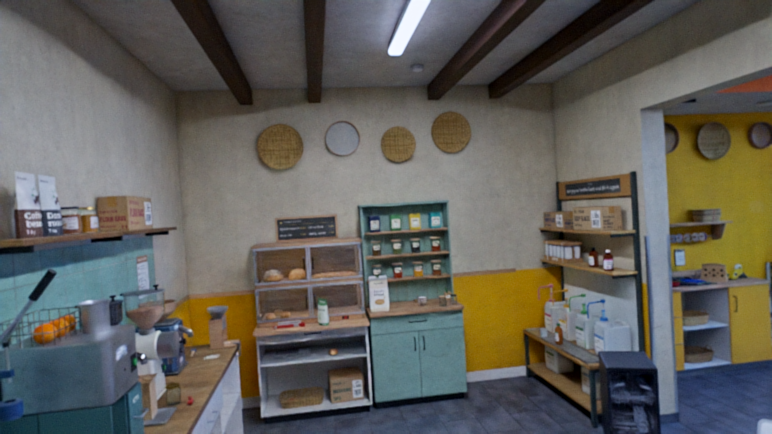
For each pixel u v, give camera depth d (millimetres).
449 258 4847
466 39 3661
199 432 2439
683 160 5414
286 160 4751
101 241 2701
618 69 4058
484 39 3307
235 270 4697
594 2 3114
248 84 4454
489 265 5083
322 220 4786
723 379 4716
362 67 4209
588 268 4222
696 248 5448
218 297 4675
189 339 4579
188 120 4619
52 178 2149
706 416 3961
